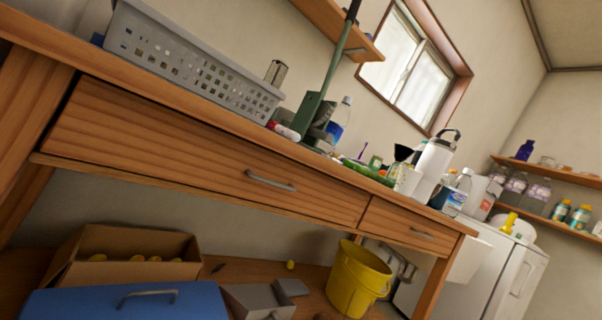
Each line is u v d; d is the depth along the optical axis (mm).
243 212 1119
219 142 458
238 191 505
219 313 662
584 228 1897
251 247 1192
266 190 539
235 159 483
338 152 1330
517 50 2002
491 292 1575
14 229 715
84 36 725
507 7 1769
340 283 1124
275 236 1252
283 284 1073
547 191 1952
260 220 1178
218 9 864
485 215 1924
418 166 916
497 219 1858
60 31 305
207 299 687
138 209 899
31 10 450
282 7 974
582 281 1832
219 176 475
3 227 705
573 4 1766
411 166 985
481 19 1664
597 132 2025
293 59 1052
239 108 497
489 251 1495
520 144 2293
